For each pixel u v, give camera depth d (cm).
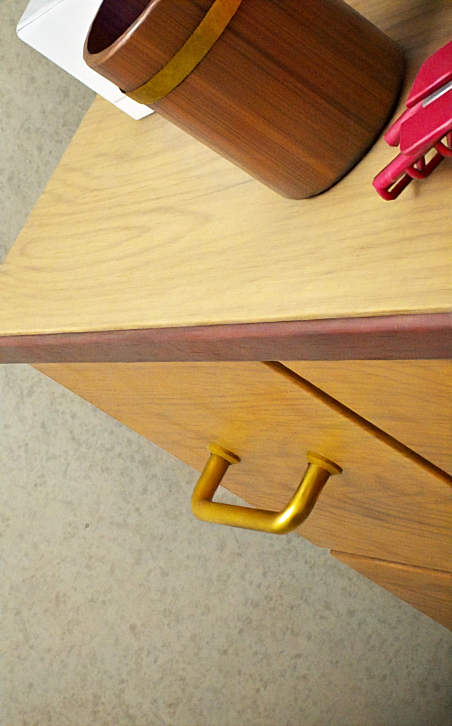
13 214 105.5
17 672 105.1
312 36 62.7
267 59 62.3
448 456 69.4
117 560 107.5
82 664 106.6
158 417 90.6
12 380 105.3
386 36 65.5
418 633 115.0
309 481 80.2
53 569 106.0
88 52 64.8
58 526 106.2
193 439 91.3
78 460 106.7
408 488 77.5
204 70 62.2
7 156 105.4
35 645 105.5
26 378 105.6
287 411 75.8
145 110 88.4
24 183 105.8
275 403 75.5
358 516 88.1
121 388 88.7
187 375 79.0
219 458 89.6
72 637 106.4
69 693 106.2
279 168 64.8
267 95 62.7
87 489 106.9
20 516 105.3
